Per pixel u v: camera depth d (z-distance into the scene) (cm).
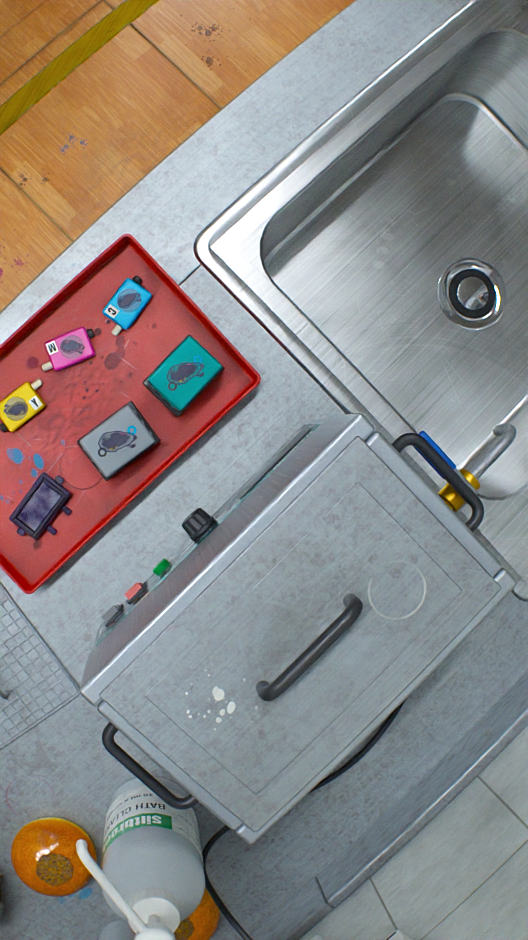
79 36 169.5
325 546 66.1
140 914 67.0
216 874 90.0
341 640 66.5
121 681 65.0
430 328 107.5
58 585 86.9
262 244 90.8
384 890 81.5
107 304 84.9
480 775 85.8
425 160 106.6
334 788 91.0
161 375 81.6
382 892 81.5
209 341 87.2
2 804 87.1
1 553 85.7
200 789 66.9
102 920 88.8
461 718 92.2
